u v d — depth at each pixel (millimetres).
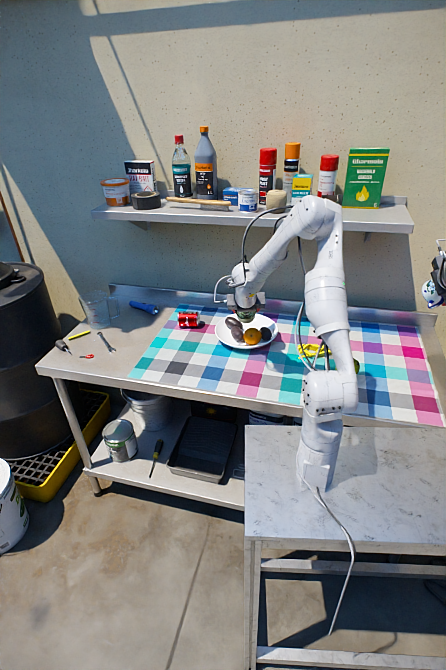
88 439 2220
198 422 2007
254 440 1076
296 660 1273
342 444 1053
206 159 1429
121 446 1805
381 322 1634
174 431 2029
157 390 1362
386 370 1365
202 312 1760
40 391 1861
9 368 1700
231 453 1895
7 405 1792
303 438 880
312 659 1274
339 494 927
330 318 817
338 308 821
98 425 2311
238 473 1797
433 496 913
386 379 1324
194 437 1940
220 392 1301
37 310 1740
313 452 870
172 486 1752
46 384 1877
